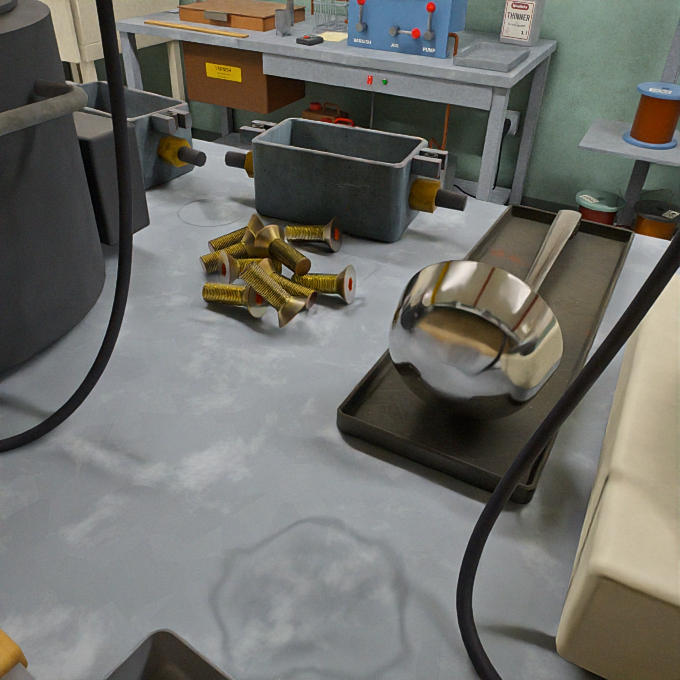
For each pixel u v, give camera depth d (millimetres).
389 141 612
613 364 444
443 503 339
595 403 409
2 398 397
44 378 414
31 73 357
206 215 622
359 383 396
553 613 289
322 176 571
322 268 543
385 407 394
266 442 372
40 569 300
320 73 2050
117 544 313
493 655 273
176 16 2430
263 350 446
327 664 267
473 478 345
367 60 1952
